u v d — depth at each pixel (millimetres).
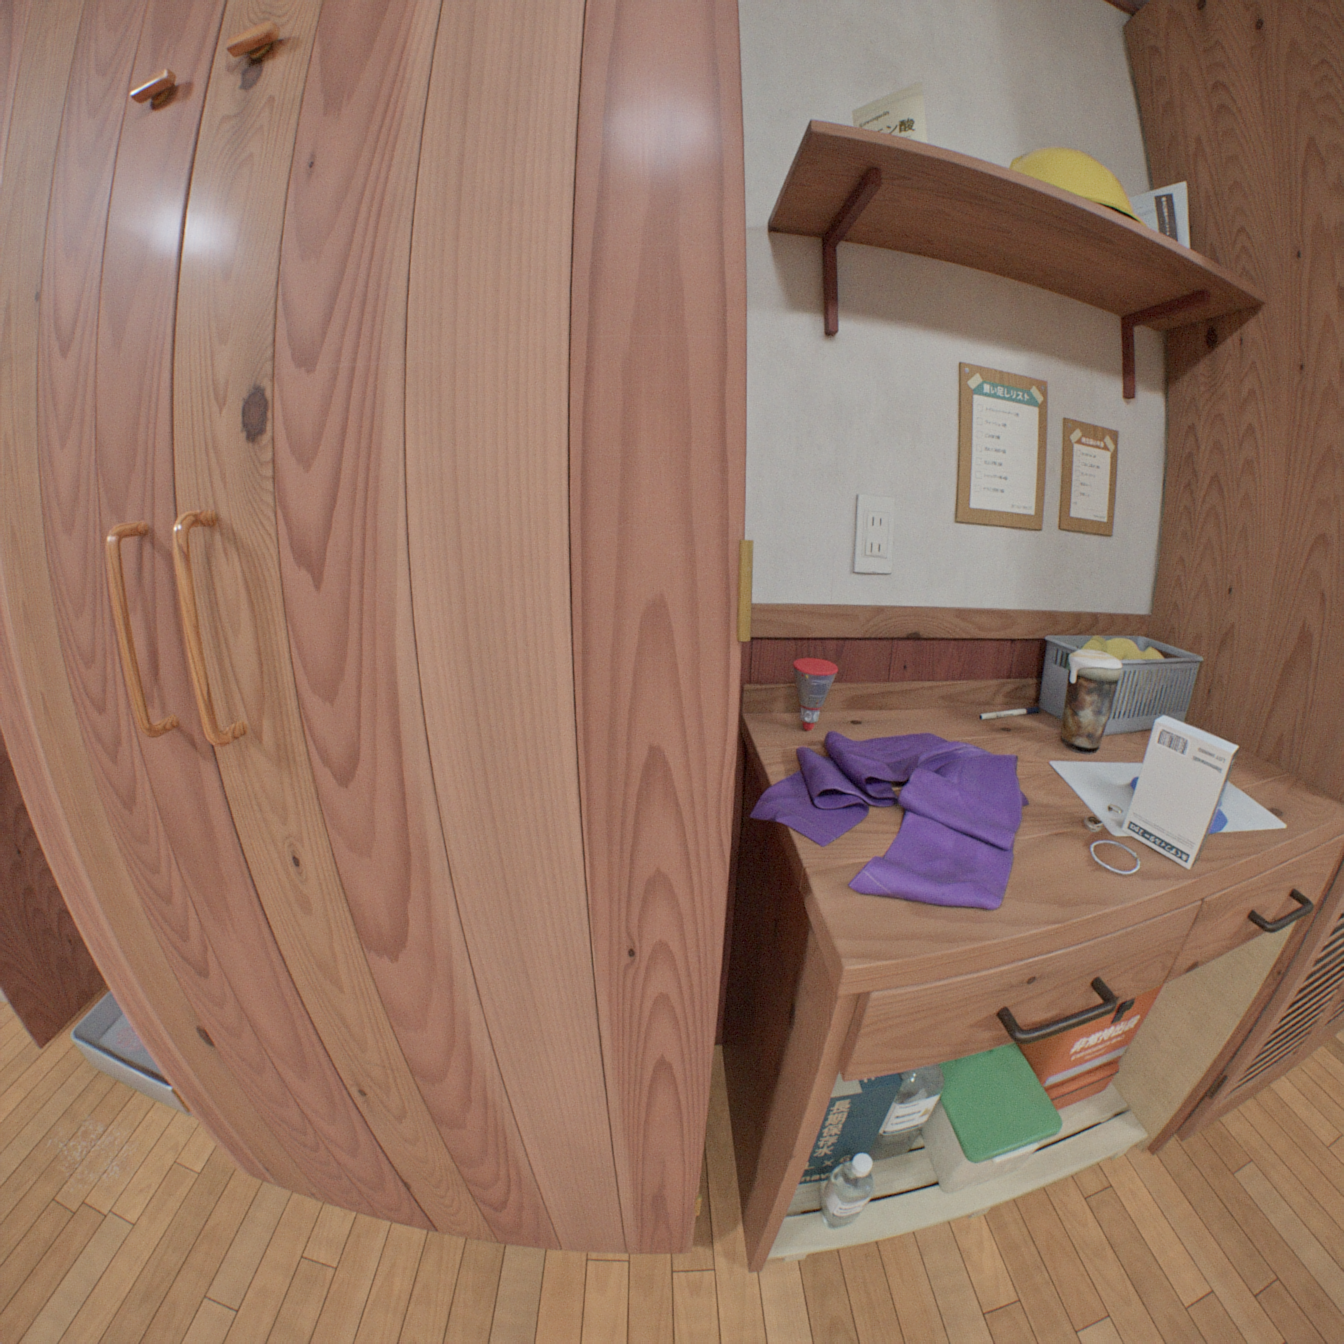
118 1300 287
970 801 528
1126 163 621
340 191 254
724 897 382
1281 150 342
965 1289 466
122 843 372
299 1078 454
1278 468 504
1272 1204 366
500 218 268
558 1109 451
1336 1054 536
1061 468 778
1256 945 488
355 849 368
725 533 319
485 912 382
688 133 257
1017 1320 393
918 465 778
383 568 318
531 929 386
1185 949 379
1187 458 699
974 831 475
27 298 239
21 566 300
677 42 238
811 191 561
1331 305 352
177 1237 418
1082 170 452
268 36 201
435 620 327
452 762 350
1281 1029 458
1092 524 796
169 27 191
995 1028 376
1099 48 550
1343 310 336
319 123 238
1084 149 621
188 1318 315
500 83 242
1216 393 606
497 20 227
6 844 645
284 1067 449
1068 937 353
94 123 205
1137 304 637
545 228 271
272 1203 547
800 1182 677
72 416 273
